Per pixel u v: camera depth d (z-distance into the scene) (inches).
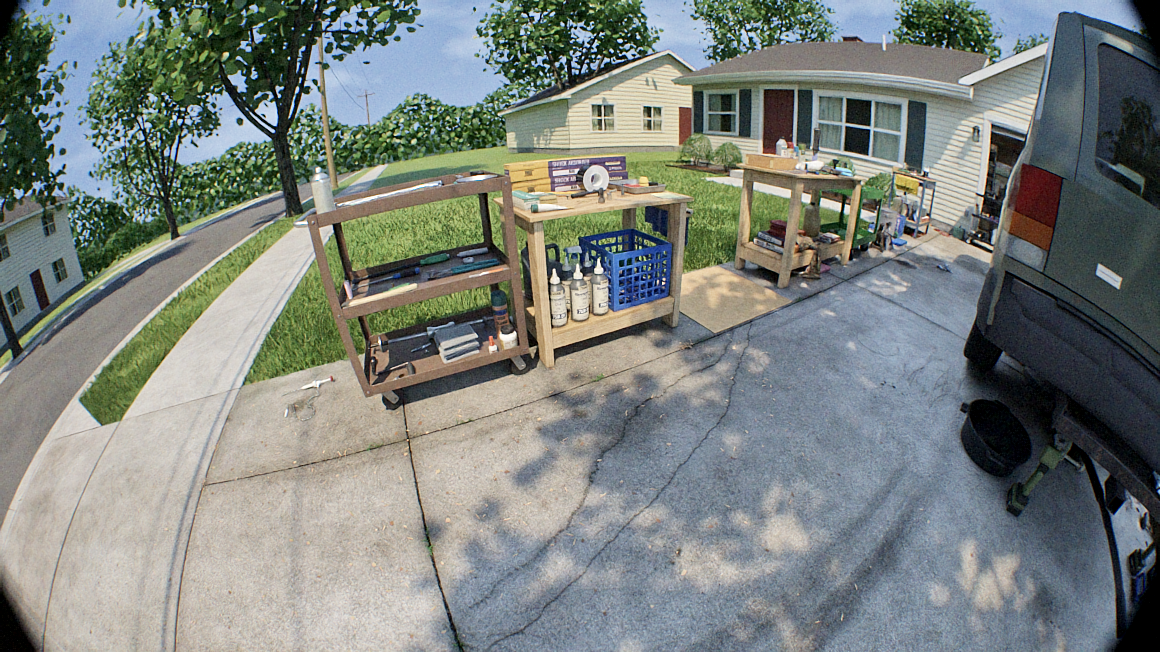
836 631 20.41
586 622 26.58
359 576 29.03
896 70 160.75
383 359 58.20
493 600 28.64
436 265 60.24
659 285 70.19
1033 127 15.68
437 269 58.40
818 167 82.87
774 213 168.27
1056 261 16.13
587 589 29.85
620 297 66.85
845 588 24.28
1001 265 24.16
